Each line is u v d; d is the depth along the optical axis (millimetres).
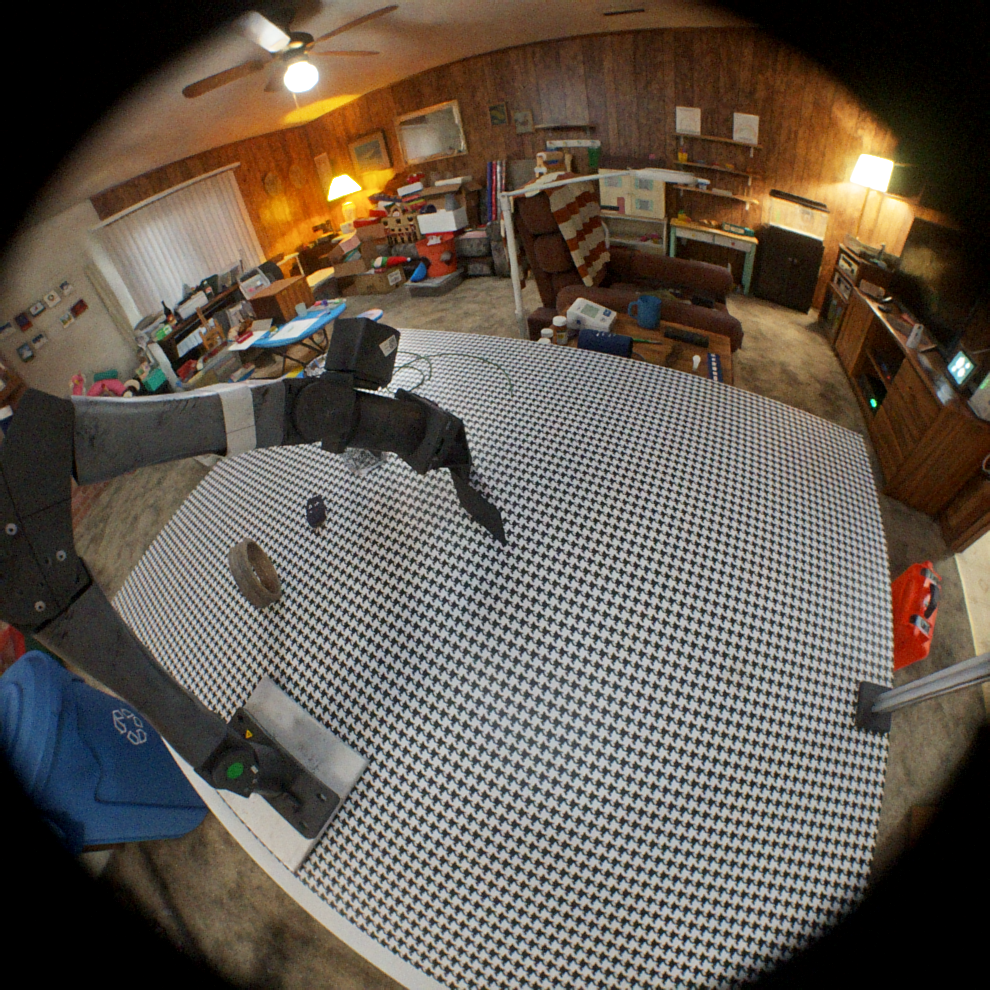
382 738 374
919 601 676
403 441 416
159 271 2485
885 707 235
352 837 295
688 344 1055
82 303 1901
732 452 556
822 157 1459
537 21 1308
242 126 2066
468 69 2099
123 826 508
